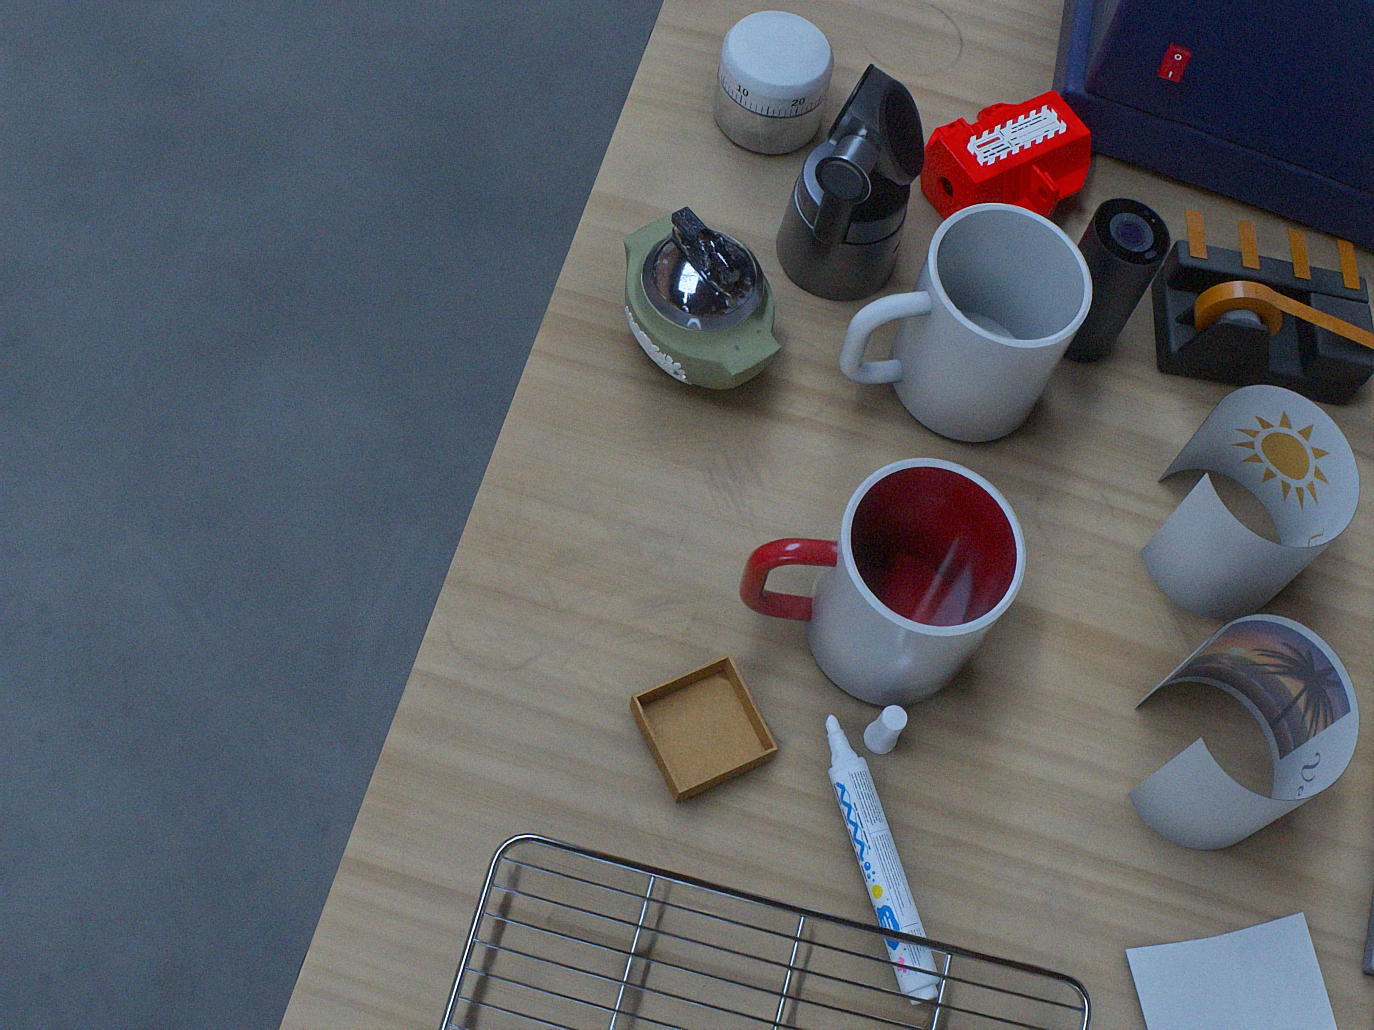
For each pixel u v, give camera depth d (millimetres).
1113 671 707
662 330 726
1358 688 700
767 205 817
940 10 879
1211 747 690
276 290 1747
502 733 699
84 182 1818
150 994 1427
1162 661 708
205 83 1879
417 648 1569
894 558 724
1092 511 741
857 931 633
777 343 726
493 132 1838
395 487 1643
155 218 1793
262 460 1658
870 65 699
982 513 654
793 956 629
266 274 1757
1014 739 694
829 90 851
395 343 1716
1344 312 738
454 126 1843
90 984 1430
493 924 663
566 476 751
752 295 718
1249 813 611
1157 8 714
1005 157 774
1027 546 734
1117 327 746
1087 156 793
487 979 653
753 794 686
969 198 777
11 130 1857
